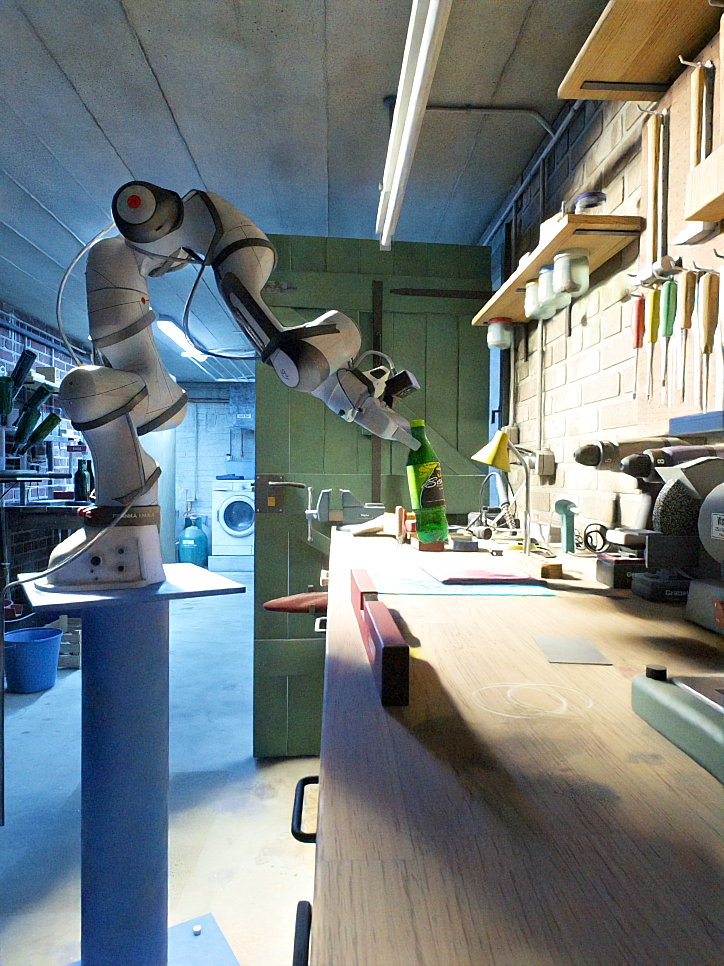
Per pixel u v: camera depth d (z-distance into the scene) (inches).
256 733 94.31
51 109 74.36
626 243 56.00
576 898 10.88
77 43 63.03
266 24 59.81
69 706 115.66
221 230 44.60
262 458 93.71
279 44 62.59
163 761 46.55
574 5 57.26
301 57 64.54
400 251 95.77
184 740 101.49
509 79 68.06
